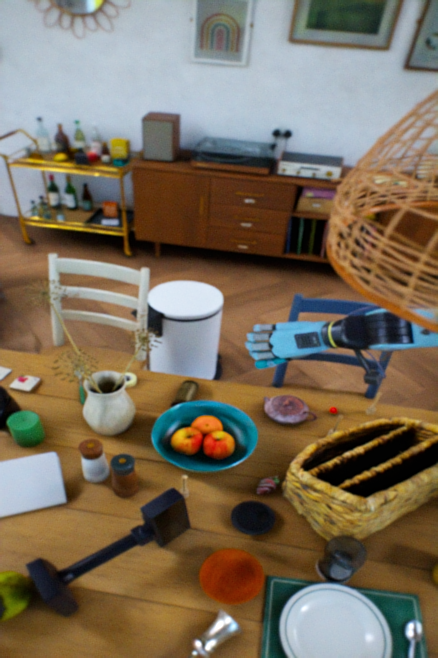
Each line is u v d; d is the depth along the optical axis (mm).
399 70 2793
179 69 2975
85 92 3166
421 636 953
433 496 1171
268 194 2980
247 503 1160
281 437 1357
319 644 932
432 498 1183
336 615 976
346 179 554
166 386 1495
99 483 1204
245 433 1309
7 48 3046
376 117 2994
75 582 1010
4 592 906
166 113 3018
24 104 3288
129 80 3068
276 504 1184
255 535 1116
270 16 2703
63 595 869
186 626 954
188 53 2903
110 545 980
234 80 2971
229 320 2951
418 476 989
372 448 1190
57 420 1361
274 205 3027
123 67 3018
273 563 1066
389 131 508
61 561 1043
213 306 2109
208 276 3359
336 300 1681
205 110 3127
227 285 3277
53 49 3007
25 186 3756
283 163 2922
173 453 1262
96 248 3596
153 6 2758
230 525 1133
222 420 1354
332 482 1221
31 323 2817
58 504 1148
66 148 3296
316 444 1206
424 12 2564
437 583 1044
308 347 885
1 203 3892
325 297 3224
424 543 1123
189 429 1248
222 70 2941
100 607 973
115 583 1013
